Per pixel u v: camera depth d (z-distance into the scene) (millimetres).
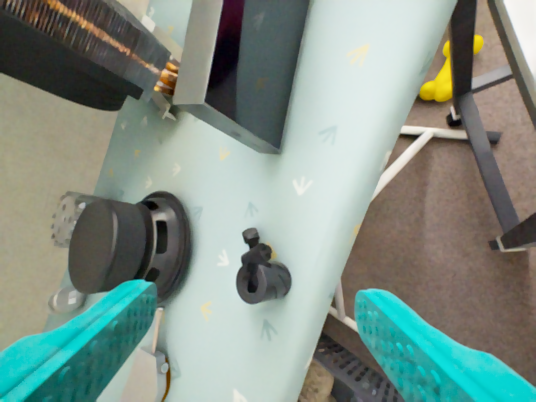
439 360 60
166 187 272
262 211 193
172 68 252
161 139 291
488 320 761
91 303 323
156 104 307
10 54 181
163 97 273
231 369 189
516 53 235
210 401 195
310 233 167
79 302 329
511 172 778
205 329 209
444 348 63
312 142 177
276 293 158
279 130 179
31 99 329
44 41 183
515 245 515
